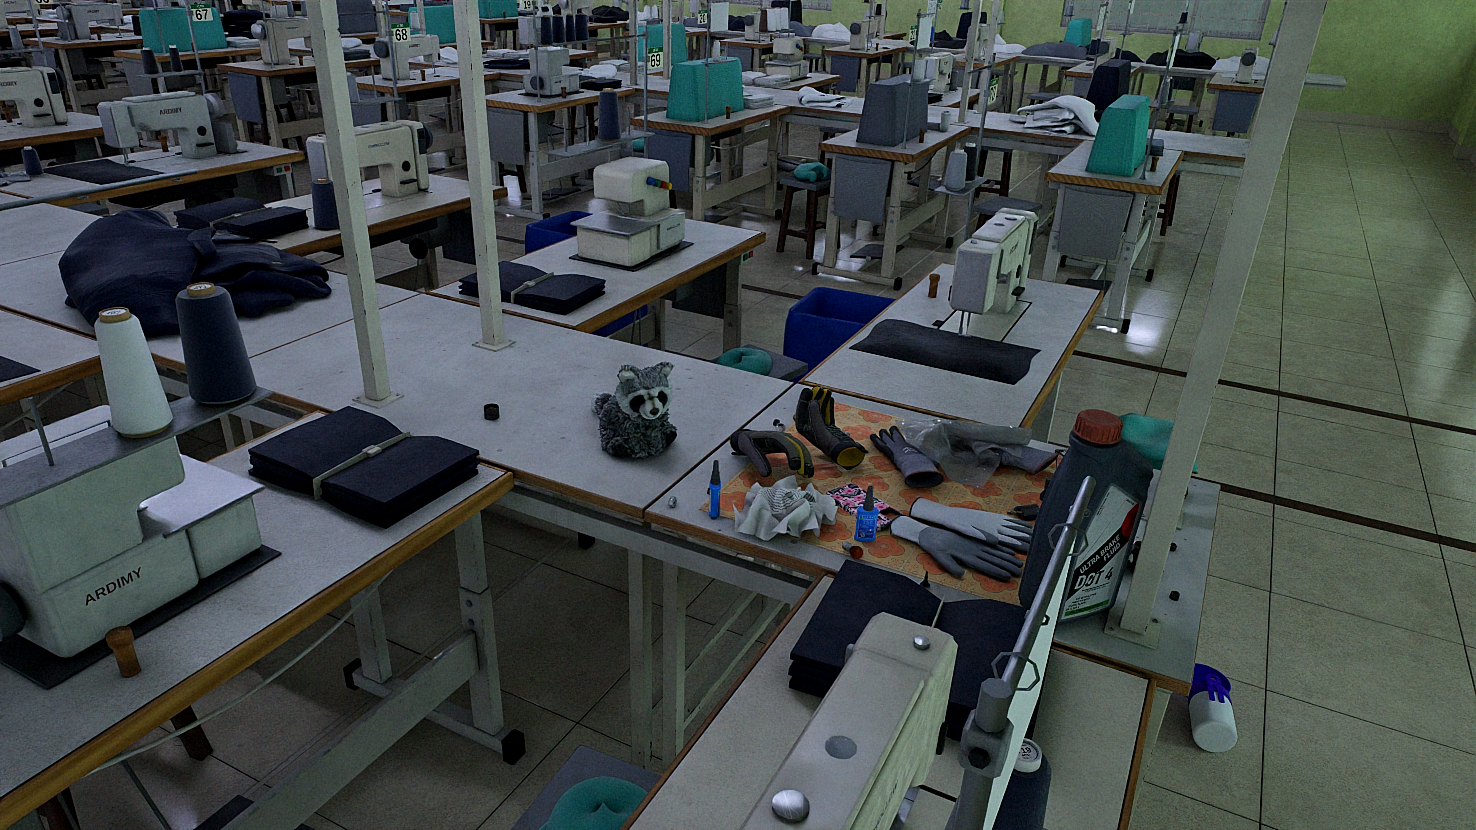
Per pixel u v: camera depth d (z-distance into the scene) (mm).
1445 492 3566
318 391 2243
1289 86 1168
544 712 2393
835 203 5358
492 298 2462
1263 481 3591
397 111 4037
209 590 1554
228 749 2250
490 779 2198
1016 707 520
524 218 6508
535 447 2038
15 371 2265
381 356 2172
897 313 2865
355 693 2428
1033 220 2882
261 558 1638
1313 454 3803
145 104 4106
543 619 2716
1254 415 4110
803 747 931
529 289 2829
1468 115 9832
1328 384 4442
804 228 6542
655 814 1197
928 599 1529
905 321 2785
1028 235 2901
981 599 1518
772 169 6589
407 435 1985
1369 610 2897
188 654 1427
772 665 1451
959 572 1658
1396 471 3701
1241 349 4802
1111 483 1432
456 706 2313
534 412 2186
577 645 2622
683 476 1958
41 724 1294
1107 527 1479
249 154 4486
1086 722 1368
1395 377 4548
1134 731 1356
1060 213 4863
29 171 3941
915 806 1223
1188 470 1405
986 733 410
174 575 1506
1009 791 696
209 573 1574
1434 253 6549
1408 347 4912
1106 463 1423
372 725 1875
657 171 3247
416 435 2067
